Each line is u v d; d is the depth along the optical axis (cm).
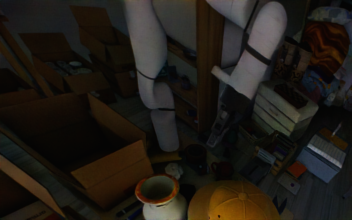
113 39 183.8
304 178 214.8
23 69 152.2
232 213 46.4
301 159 218.4
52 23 150.4
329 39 223.8
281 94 199.6
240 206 47.2
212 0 37.3
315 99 303.3
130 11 41.4
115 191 62.0
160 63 53.4
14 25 136.0
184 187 76.9
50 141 60.1
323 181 221.0
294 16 225.6
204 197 57.9
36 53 148.4
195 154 86.6
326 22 224.7
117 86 184.7
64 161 67.2
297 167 210.5
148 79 56.4
